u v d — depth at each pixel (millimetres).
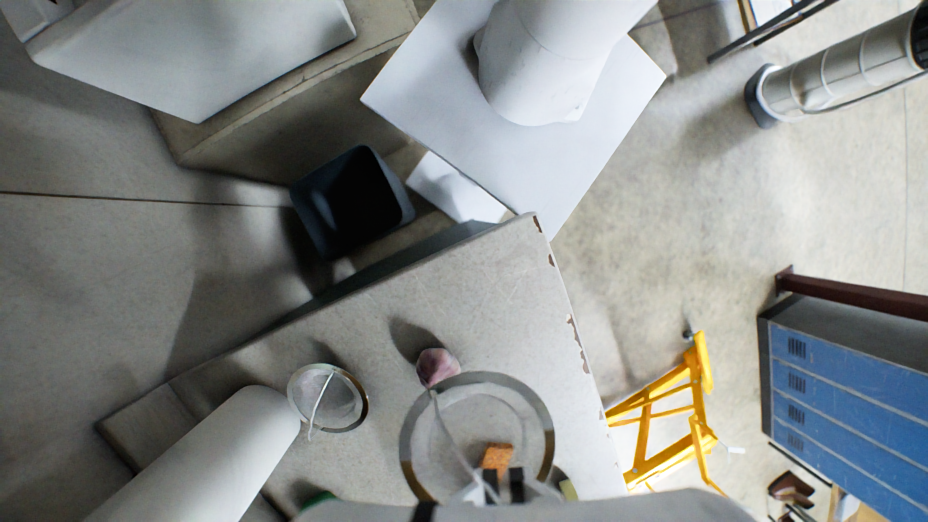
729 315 1463
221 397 319
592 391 365
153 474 181
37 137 269
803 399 1322
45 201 260
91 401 240
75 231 280
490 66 289
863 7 1171
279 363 317
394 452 357
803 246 1432
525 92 276
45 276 241
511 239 314
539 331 338
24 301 219
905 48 697
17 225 231
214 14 286
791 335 1288
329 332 315
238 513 211
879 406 967
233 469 219
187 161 471
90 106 340
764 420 1663
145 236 367
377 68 509
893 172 1404
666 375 1441
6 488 168
